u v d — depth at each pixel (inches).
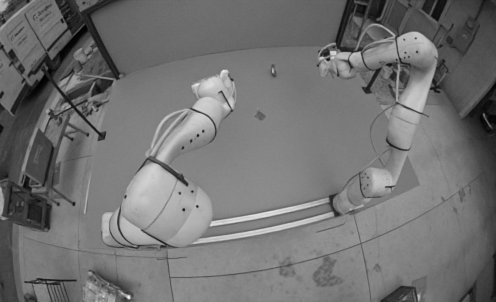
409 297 42.36
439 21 80.47
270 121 40.40
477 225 52.96
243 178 34.49
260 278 54.86
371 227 61.52
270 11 43.14
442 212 60.88
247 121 40.38
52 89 109.98
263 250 59.45
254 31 48.40
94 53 118.93
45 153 48.07
